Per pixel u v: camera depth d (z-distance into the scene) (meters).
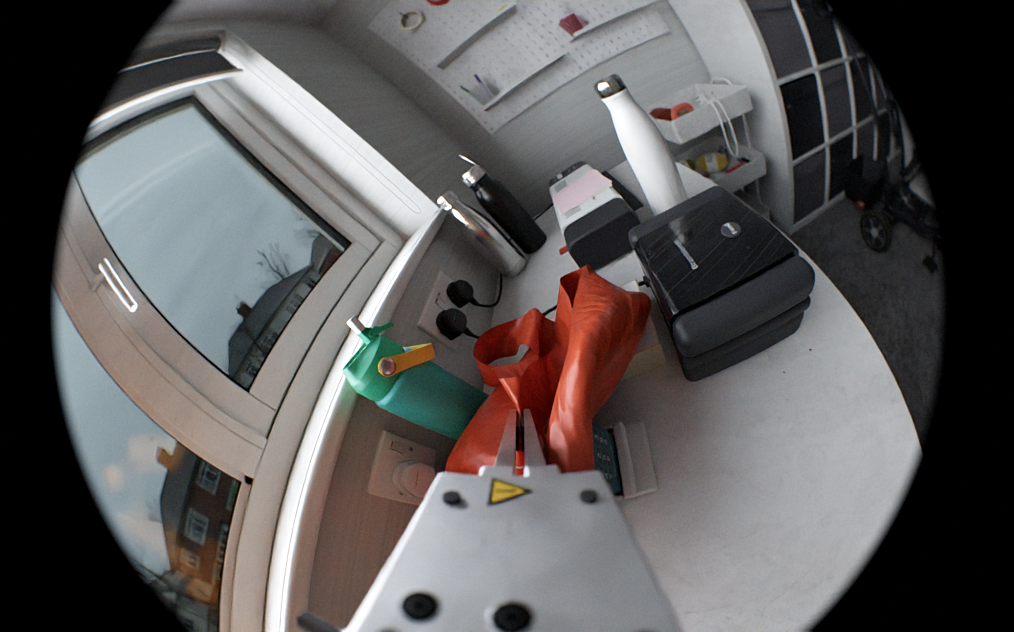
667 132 0.568
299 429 0.273
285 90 0.304
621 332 0.181
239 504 0.139
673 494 0.146
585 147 0.916
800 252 0.142
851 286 0.265
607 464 0.170
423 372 0.233
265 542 0.128
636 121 0.228
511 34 0.561
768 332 0.130
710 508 0.112
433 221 0.500
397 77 0.707
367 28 0.494
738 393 0.155
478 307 0.544
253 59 0.193
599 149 0.911
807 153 0.311
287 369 0.307
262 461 0.199
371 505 0.199
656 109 0.662
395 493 0.223
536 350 0.276
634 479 0.172
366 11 0.422
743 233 0.145
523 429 0.148
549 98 0.775
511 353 0.343
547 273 0.506
